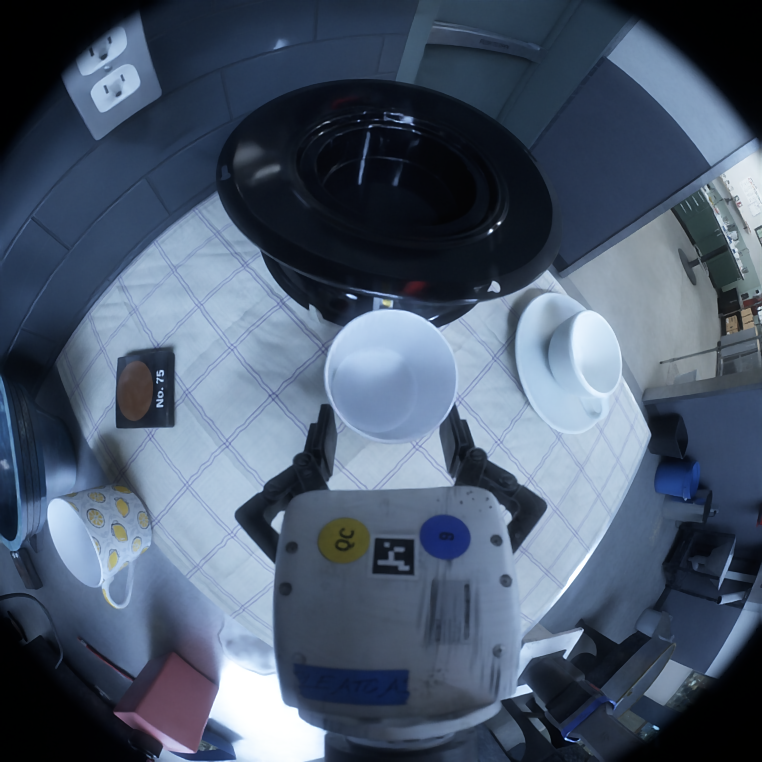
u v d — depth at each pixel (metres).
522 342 0.258
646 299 1.672
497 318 0.278
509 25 0.272
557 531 0.258
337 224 0.167
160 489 0.197
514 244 0.180
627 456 0.293
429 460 0.245
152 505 0.193
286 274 0.241
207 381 0.220
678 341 1.740
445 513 0.108
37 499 0.093
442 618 0.071
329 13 0.098
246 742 0.131
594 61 0.303
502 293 0.160
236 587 0.196
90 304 0.199
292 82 0.175
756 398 0.556
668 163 0.470
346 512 0.110
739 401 0.694
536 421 0.270
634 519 1.347
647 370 1.535
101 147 0.087
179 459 0.206
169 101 0.105
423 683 0.052
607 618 1.215
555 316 0.280
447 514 0.107
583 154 0.788
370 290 0.145
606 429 0.289
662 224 2.167
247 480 0.215
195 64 0.086
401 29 0.152
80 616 0.125
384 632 0.067
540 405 0.252
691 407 1.089
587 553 0.262
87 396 0.190
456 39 0.281
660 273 1.842
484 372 0.266
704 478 1.146
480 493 0.116
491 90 0.618
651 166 0.555
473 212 0.201
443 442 0.179
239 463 0.216
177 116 0.126
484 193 0.208
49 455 0.125
